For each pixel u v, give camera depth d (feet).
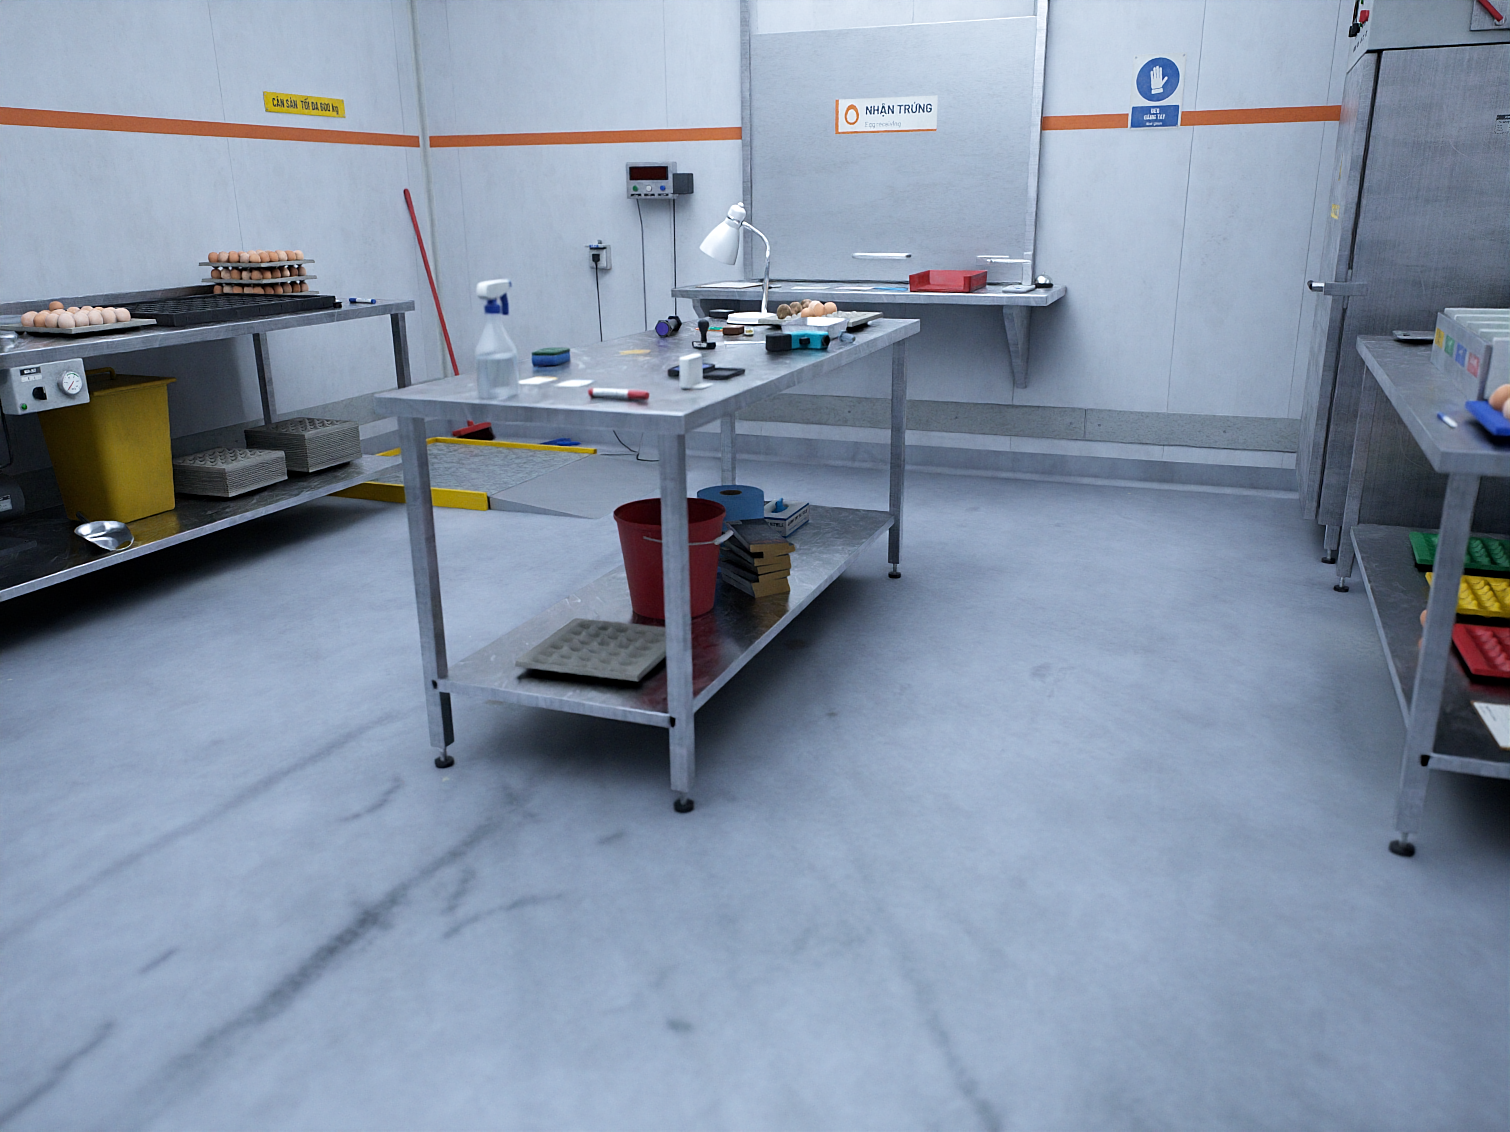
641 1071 5.823
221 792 8.609
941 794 8.454
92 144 14.203
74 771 8.958
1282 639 11.294
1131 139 15.962
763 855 7.700
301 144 17.279
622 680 8.632
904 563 13.726
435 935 6.911
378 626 11.895
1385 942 6.767
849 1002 6.299
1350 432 13.036
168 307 13.493
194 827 8.136
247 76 16.254
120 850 7.865
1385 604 10.037
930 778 8.686
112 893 7.381
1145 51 15.618
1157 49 15.562
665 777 8.743
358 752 9.198
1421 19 11.799
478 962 6.663
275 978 6.555
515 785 8.652
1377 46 11.986
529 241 19.605
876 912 7.079
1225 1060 5.864
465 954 6.735
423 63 19.401
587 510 16.047
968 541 14.562
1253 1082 5.720
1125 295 16.528
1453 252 12.237
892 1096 5.646
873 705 9.932
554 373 8.981
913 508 16.112
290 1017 6.243
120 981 6.553
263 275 15.228
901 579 13.159
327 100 17.664
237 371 16.567
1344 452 13.112
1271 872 7.460
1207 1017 6.166
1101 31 15.737
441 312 19.852
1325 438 13.285
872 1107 5.580
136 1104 5.668
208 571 13.714
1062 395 17.208
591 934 6.900
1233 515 15.586
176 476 14.046
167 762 9.079
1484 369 8.105
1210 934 6.847
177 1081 5.809
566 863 7.635
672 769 8.166
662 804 8.357
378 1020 6.209
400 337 15.459
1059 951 6.703
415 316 20.027
